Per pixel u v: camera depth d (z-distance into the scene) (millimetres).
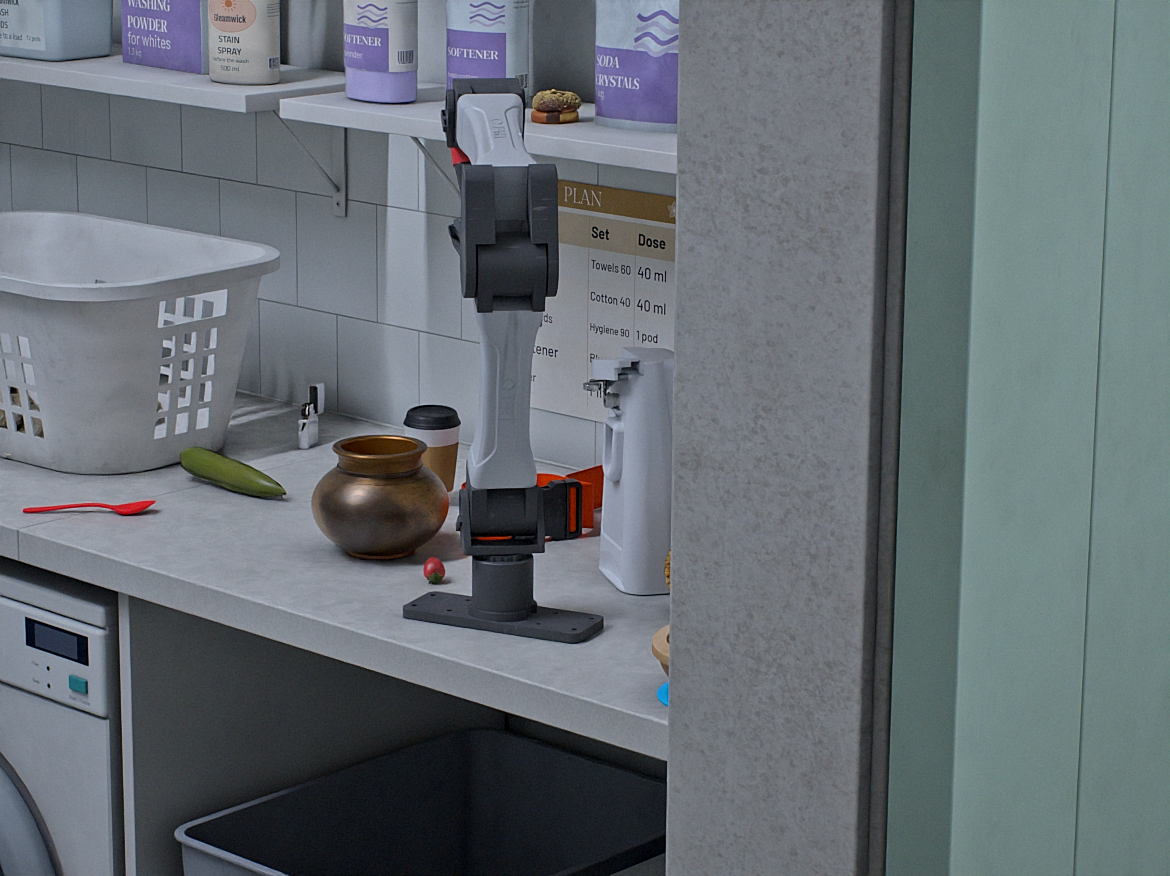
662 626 3064
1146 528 1537
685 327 1513
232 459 3571
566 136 3294
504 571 3029
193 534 3386
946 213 1390
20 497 3535
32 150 4302
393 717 3682
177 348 3630
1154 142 1484
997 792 1472
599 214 3587
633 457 3146
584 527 3396
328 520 3266
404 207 3810
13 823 3480
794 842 1520
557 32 3596
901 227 1426
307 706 3570
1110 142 1455
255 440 3815
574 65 3586
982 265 1391
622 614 3103
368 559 3293
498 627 3036
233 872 3331
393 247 3836
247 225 4017
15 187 4342
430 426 3470
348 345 3922
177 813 3443
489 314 2933
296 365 3997
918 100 1390
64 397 3599
